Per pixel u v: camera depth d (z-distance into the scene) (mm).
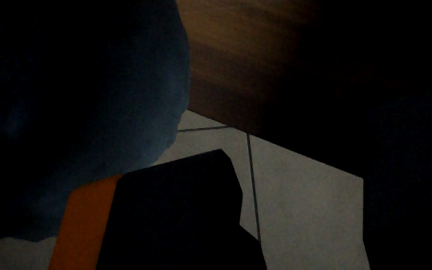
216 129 1873
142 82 216
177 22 236
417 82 437
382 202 87
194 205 97
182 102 228
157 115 219
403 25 422
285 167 1916
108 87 206
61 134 198
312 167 1915
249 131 451
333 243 2013
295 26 423
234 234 101
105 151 208
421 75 435
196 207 97
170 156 1906
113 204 100
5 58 185
